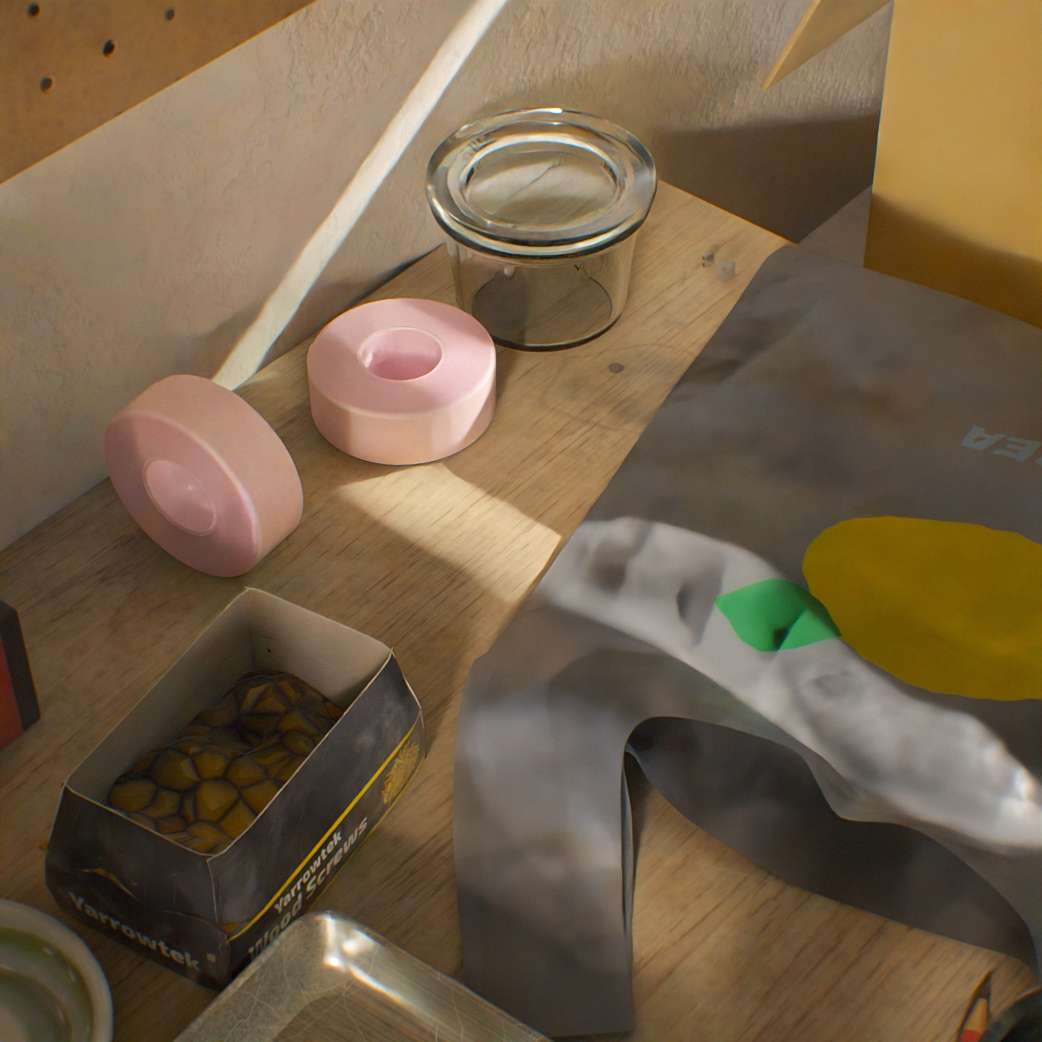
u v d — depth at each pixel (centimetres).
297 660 75.6
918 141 99.7
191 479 81.1
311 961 68.2
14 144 70.5
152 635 79.0
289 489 78.2
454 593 80.3
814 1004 67.9
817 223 121.5
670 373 88.7
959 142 98.2
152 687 70.0
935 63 96.7
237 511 77.4
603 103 100.1
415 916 70.4
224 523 78.3
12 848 72.5
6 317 77.5
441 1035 66.7
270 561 81.6
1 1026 66.7
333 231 89.4
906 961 69.0
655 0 99.6
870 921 70.1
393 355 87.7
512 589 80.4
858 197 118.6
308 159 86.2
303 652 75.0
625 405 87.4
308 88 84.3
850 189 122.7
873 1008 67.8
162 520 80.5
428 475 84.7
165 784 71.7
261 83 82.2
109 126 77.2
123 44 72.2
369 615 79.6
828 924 70.0
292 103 84.0
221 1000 65.7
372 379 84.8
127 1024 67.7
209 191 82.6
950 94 97.1
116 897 68.0
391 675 71.0
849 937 69.6
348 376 84.9
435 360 87.2
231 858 65.7
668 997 68.2
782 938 69.6
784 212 118.0
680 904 70.6
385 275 93.4
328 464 85.2
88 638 79.0
